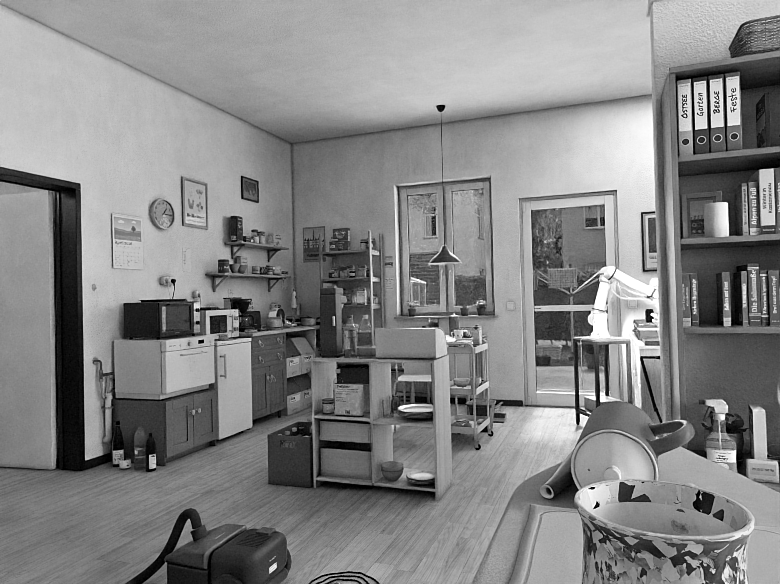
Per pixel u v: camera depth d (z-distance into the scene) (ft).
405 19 12.899
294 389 19.556
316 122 20.187
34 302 13.571
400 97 17.886
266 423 17.885
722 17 7.120
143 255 15.319
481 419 15.430
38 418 13.507
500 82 16.853
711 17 7.161
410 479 10.993
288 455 11.802
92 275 13.783
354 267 21.509
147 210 15.504
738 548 1.329
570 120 19.108
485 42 14.173
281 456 11.856
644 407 13.987
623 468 2.340
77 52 13.595
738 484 2.707
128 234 14.812
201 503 10.925
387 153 21.384
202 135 17.742
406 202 21.486
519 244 19.670
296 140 22.392
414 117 19.904
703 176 7.101
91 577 8.097
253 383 17.063
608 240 18.800
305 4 12.142
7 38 12.011
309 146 22.536
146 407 13.684
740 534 1.312
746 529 1.331
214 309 16.011
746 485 2.692
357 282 21.777
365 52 14.564
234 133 19.297
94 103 13.998
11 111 12.034
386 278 21.359
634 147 18.417
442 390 11.233
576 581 1.824
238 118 19.538
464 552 8.547
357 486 11.660
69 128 13.320
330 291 11.765
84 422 13.417
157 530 9.691
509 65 15.628
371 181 21.603
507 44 14.321
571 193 19.086
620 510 1.667
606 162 18.707
